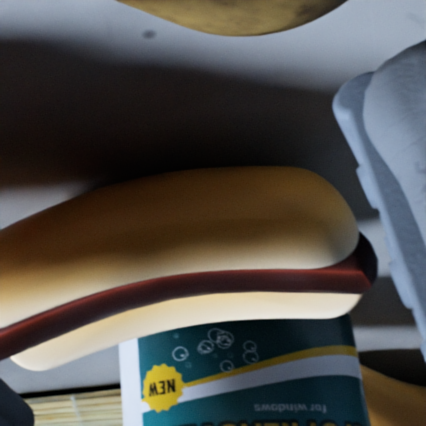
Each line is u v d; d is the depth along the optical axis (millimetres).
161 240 292
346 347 405
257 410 372
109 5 250
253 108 297
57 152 307
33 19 251
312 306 320
